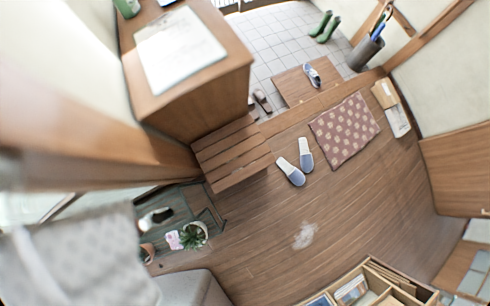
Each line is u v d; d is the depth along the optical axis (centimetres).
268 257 121.4
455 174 90.2
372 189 130.4
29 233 8.3
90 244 17.8
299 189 130.0
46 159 13.1
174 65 47.2
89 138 21.9
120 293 18.7
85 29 28.1
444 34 57.9
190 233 83.5
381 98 137.1
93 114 25.0
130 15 49.9
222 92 60.7
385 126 139.8
